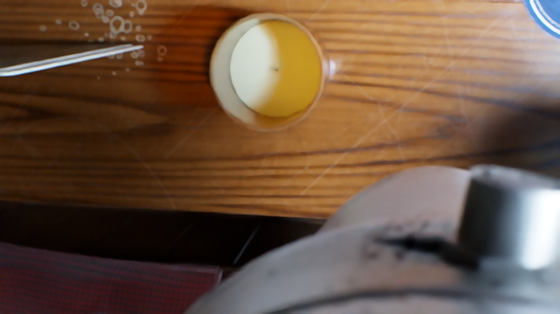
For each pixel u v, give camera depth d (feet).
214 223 4.148
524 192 0.213
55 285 2.774
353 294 0.207
